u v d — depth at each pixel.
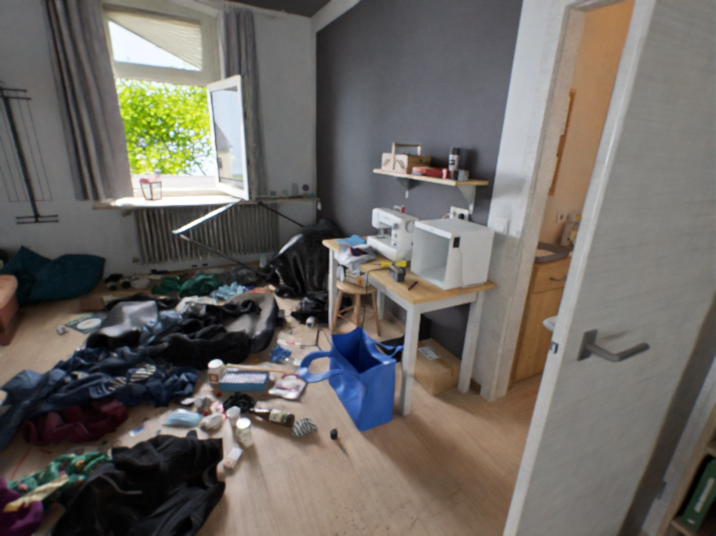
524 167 1.689
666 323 0.882
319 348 2.544
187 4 3.411
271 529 1.357
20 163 3.074
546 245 2.208
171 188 3.944
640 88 0.561
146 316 2.835
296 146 4.157
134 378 2.011
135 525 1.261
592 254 0.647
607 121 0.607
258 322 2.778
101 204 3.331
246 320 2.684
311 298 3.234
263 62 3.730
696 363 1.066
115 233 3.585
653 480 1.249
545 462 0.831
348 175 3.435
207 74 3.709
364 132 3.056
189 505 1.349
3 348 2.418
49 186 3.235
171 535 1.234
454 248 1.742
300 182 4.313
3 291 2.475
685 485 1.024
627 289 0.744
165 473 1.446
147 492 1.368
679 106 0.621
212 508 1.382
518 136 1.714
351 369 1.910
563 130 2.110
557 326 0.735
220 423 1.851
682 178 0.701
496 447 1.772
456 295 1.788
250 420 1.881
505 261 1.855
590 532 1.129
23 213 3.209
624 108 0.567
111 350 2.374
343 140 3.443
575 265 0.686
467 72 1.952
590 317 0.714
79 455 1.628
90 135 3.131
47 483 1.429
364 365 2.165
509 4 1.674
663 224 0.724
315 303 2.987
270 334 2.543
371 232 3.155
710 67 0.625
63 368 2.151
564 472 0.896
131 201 3.539
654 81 0.571
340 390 2.029
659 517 1.349
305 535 1.341
